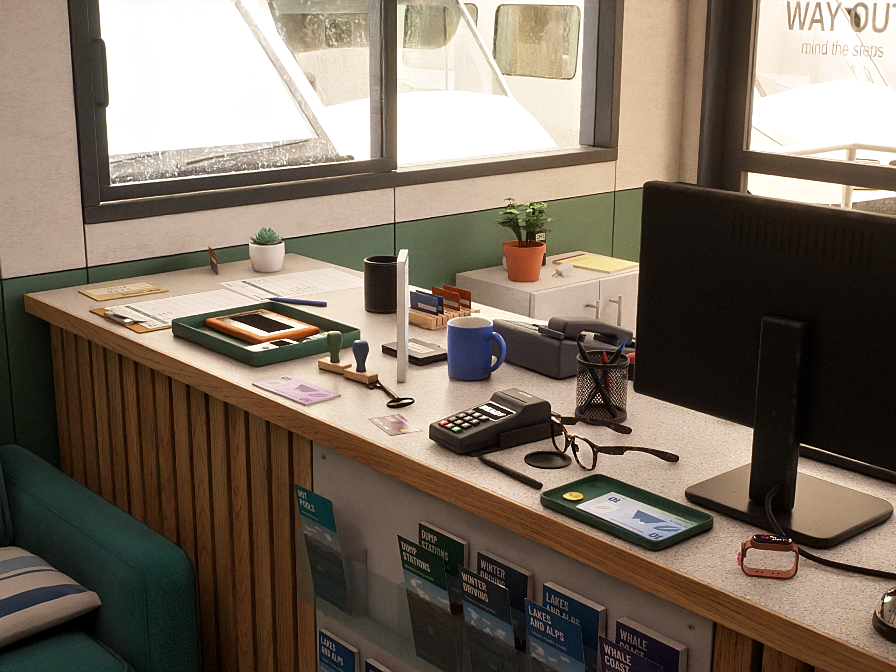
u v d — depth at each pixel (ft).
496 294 11.568
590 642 5.312
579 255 12.670
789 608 4.535
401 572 6.342
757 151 13.396
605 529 5.150
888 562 4.907
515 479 5.709
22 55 8.817
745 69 13.304
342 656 6.817
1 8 8.655
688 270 5.497
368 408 6.658
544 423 6.192
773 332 5.133
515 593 5.634
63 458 9.350
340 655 6.830
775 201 5.119
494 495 5.532
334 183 10.784
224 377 7.172
